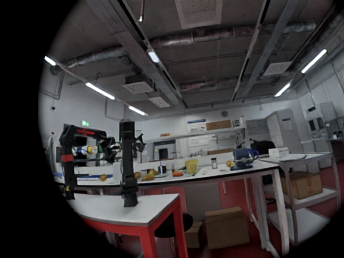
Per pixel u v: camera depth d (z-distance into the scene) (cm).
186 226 89.6
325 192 112.1
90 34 291.6
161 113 686.2
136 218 48.0
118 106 657.7
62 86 370.7
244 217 143.6
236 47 418.1
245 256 113.1
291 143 343.6
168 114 683.0
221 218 147.6
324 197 102.7
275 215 155.5
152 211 54.7
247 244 133.0
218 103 665.5
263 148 269.2
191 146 635.9
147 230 43.8
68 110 385.7
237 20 323.3
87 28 274.3
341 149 421.1
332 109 460.0
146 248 42.0
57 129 337.6
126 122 83.6
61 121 355.4
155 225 49.0
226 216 150.8
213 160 118.1
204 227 184.6
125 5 173.7
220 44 397.5
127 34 247.1
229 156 146.0
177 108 689.2
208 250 131.9
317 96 538.8
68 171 71.6
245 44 409.5
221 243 134.9
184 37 322.2
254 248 123.6
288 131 352.2
